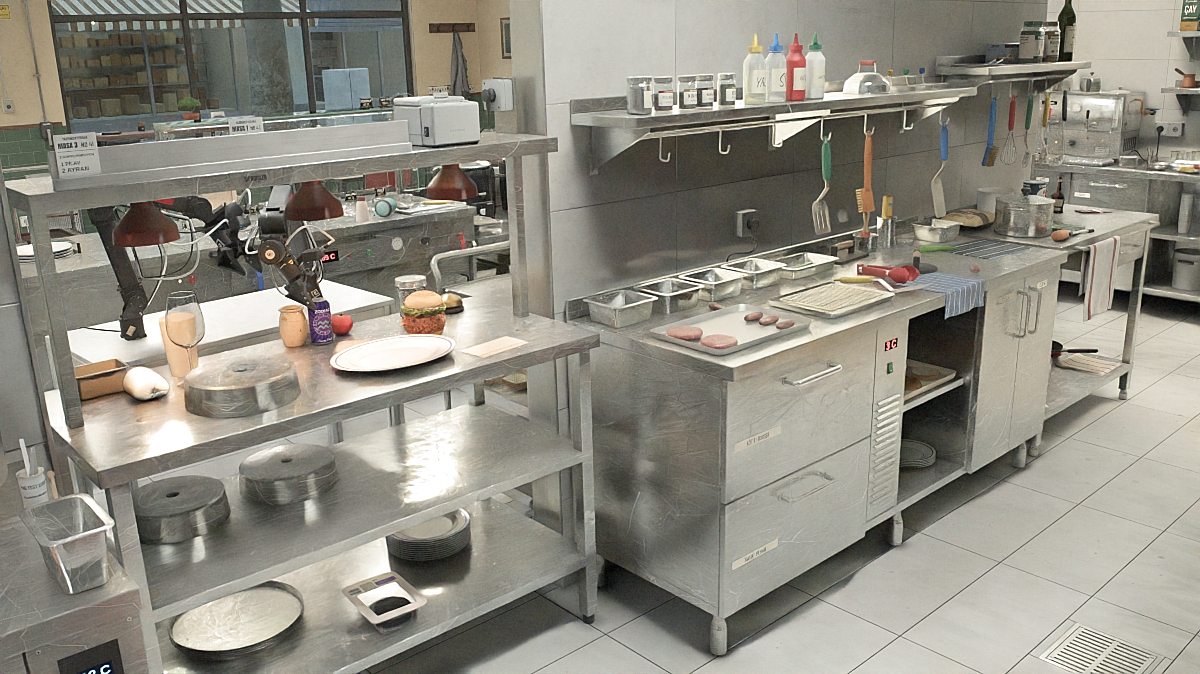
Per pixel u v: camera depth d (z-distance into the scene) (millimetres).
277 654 2459
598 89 2870
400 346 2625
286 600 2660
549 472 2733
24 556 1620
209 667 2409
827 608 3022
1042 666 2708
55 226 8503
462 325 2834
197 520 2356
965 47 4173
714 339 2646
